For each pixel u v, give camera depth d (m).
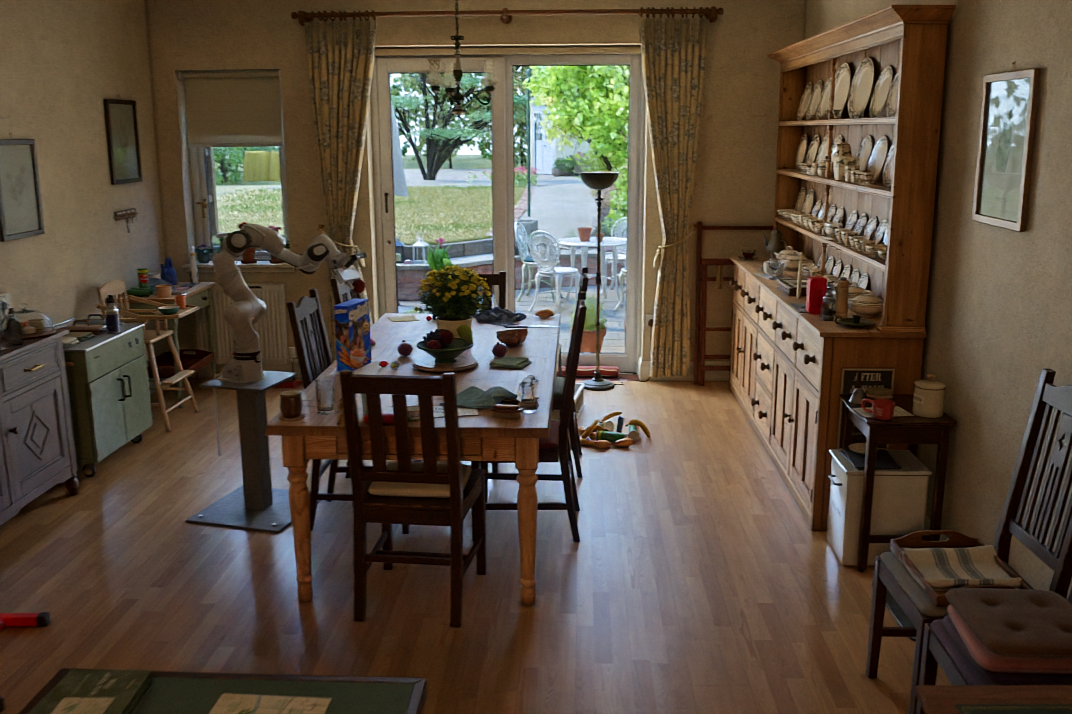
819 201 6.277
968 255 3.961
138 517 4.825
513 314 5.762
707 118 7.014
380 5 6.930
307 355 4.552
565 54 7.172
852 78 5.519
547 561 4.326
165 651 3.571
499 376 4.469
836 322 4.504
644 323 7.361
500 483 5.287
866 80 5.193
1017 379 3.507
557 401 5.282
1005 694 1.925
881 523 4.196
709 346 7.380
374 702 1.988
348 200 7.116
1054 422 3.042
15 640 3.640
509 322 5.663
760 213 7.148
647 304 7.328
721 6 6.842
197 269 7.158
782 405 5.336
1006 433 3.596
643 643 3.626
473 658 3.528
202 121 7.234
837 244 5.205
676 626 3.750
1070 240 3.122
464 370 4.583
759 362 6.027
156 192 7.218
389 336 5.348
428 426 3.612
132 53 6.795
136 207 6.890
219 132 7.247
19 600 3.956
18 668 3.447
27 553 4.404
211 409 6.714
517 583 4.116
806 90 6.591
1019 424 3.488
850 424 4.424
